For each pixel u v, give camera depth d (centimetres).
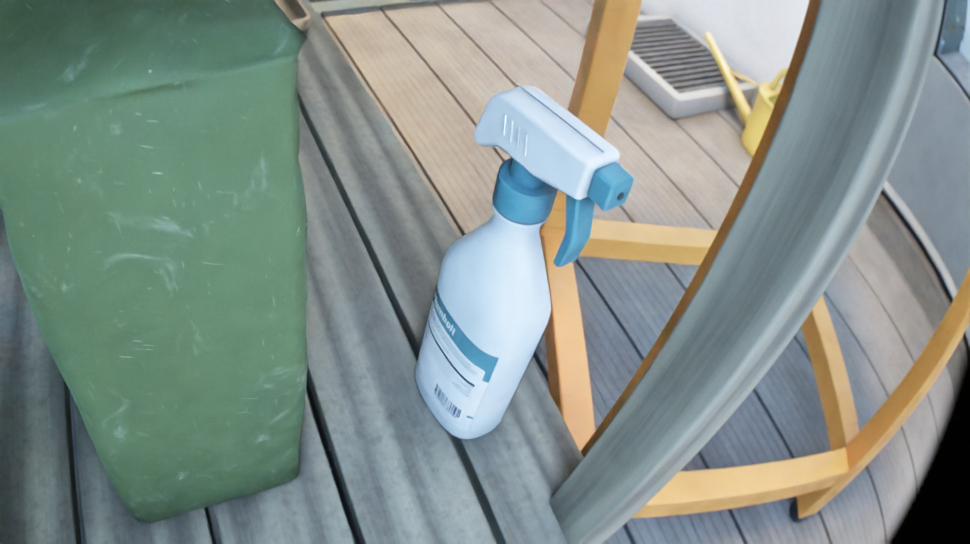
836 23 15.0
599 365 74.4
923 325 64.8
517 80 126.5
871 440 38.8
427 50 136.0
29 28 23.6
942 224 71.1
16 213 21.5
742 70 121.2
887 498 43.4
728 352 22.3
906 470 44.6
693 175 101.8
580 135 28.5
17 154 20.2
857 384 62.2
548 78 127.0
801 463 44.8
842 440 45.3
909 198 83.4
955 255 65.1
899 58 12.2
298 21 89.0
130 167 22.2
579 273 86.7
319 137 72.1
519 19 147.6
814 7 21.8
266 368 31.2
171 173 22.9
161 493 36.3
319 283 55.9
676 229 73.4
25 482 41.5
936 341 30.8
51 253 23.1
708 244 70.8
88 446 44.0
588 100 62.4
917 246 79.4
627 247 73.3
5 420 45.5
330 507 40.2
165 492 36.4
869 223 87.3
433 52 135.4
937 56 70.3
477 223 95.7
